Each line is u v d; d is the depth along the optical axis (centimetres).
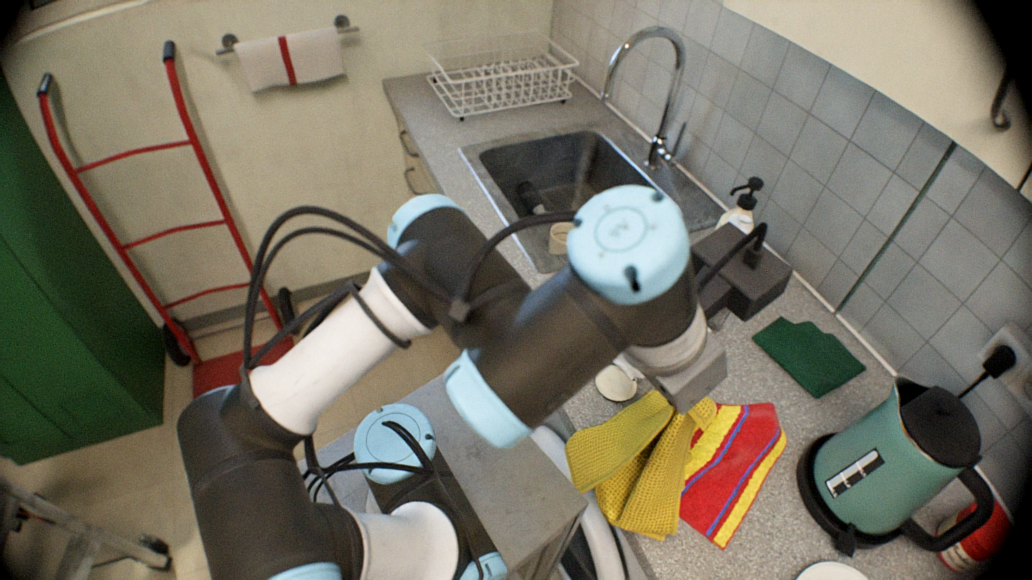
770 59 91.5
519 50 159.6
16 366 125.3
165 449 164.4
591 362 26.9
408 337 34.6
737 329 90.8
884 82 45.6
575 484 74.2
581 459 73.5
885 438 56.4
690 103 116.2
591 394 80.8
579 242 26.1
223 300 195.9
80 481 153.8
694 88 113.4
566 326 26.3
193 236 170.7
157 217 159.9
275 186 170.6
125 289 168.8
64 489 151.2
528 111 144.5
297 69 137.0
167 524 147.2
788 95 90.3
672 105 113.2
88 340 134.2
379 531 37.2
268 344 33.7
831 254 91.4
